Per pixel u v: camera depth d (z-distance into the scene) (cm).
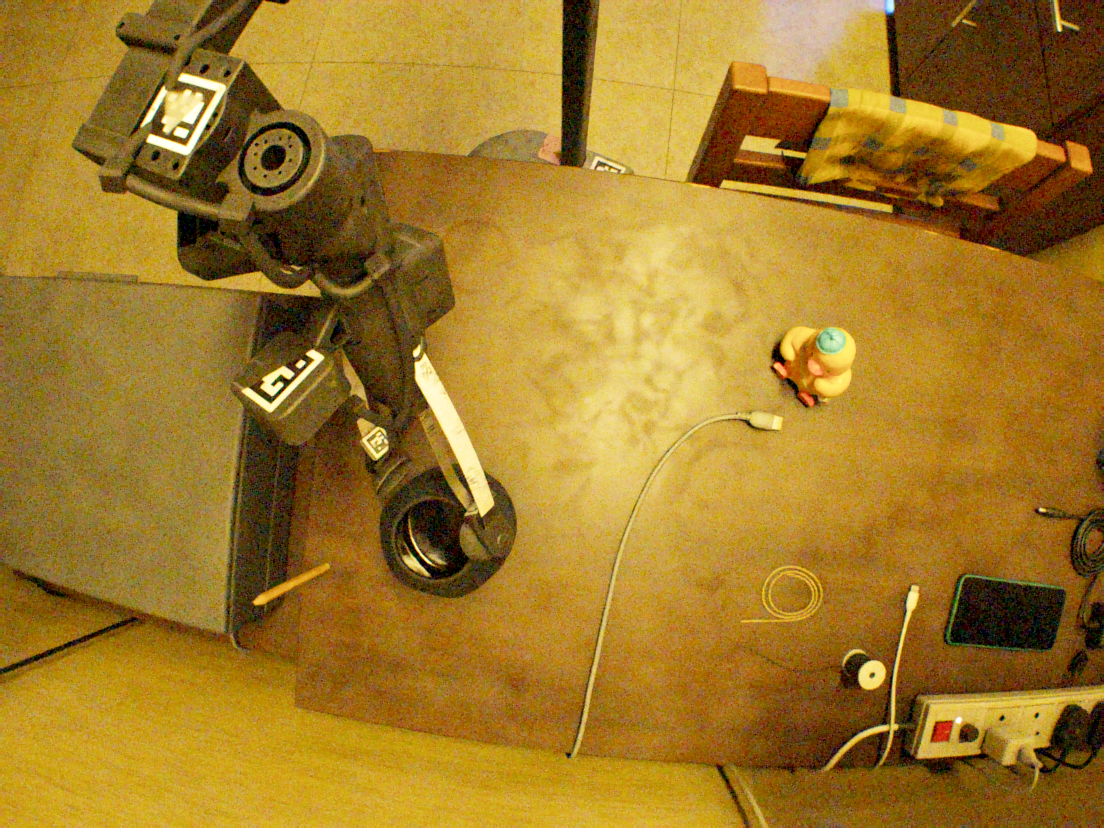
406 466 54.0
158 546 57.5
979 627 59.6
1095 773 60.3
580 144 110.0
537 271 61.5
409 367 34.8
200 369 58.1
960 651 60.4
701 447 61.0
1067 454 61.1
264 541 65.9
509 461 60.9
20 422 57.9
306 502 73.7
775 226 61.8
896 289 61.6
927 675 60.3
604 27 139.3
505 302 61.4
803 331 57.4
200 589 57.4
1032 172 55.3
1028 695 57.8
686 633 60.4
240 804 46.5
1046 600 59.7
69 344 58.2
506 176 61.9
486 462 60.9
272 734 61.1
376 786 55.4
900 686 60.2
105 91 22.7
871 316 61.5
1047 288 61.7
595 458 61.0
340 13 139.4
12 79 139.1
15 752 41.2
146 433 57.9
